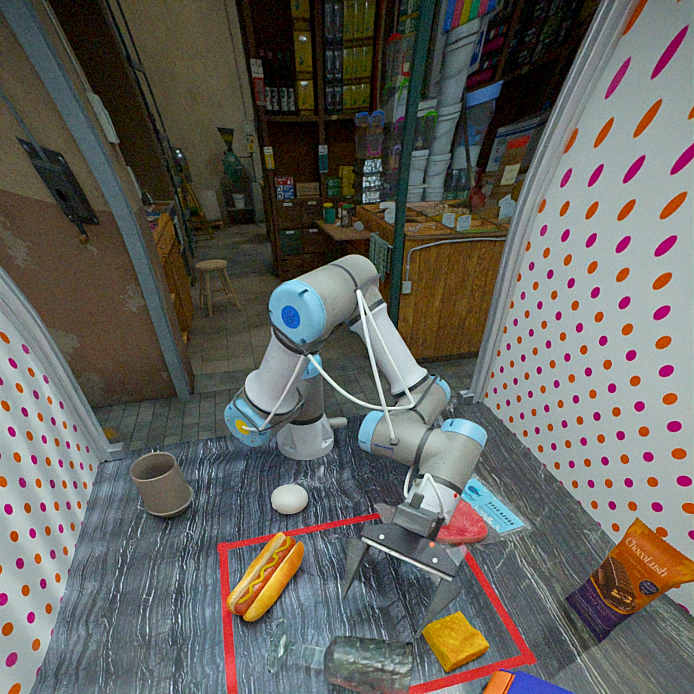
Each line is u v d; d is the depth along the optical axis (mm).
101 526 704
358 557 504
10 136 1752
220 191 7138
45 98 1708
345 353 3039
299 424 780
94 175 1730
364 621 560
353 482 771
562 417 716
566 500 721
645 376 541
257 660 524
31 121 1733
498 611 565
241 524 699
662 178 525
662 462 540
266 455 840
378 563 631
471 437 490
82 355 2306
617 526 636
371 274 528
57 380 688
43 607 547
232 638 547
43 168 1728
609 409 608
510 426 880
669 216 513
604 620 496
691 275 492
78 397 722
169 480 654
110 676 509
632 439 578
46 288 2033
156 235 2488
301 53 3376
